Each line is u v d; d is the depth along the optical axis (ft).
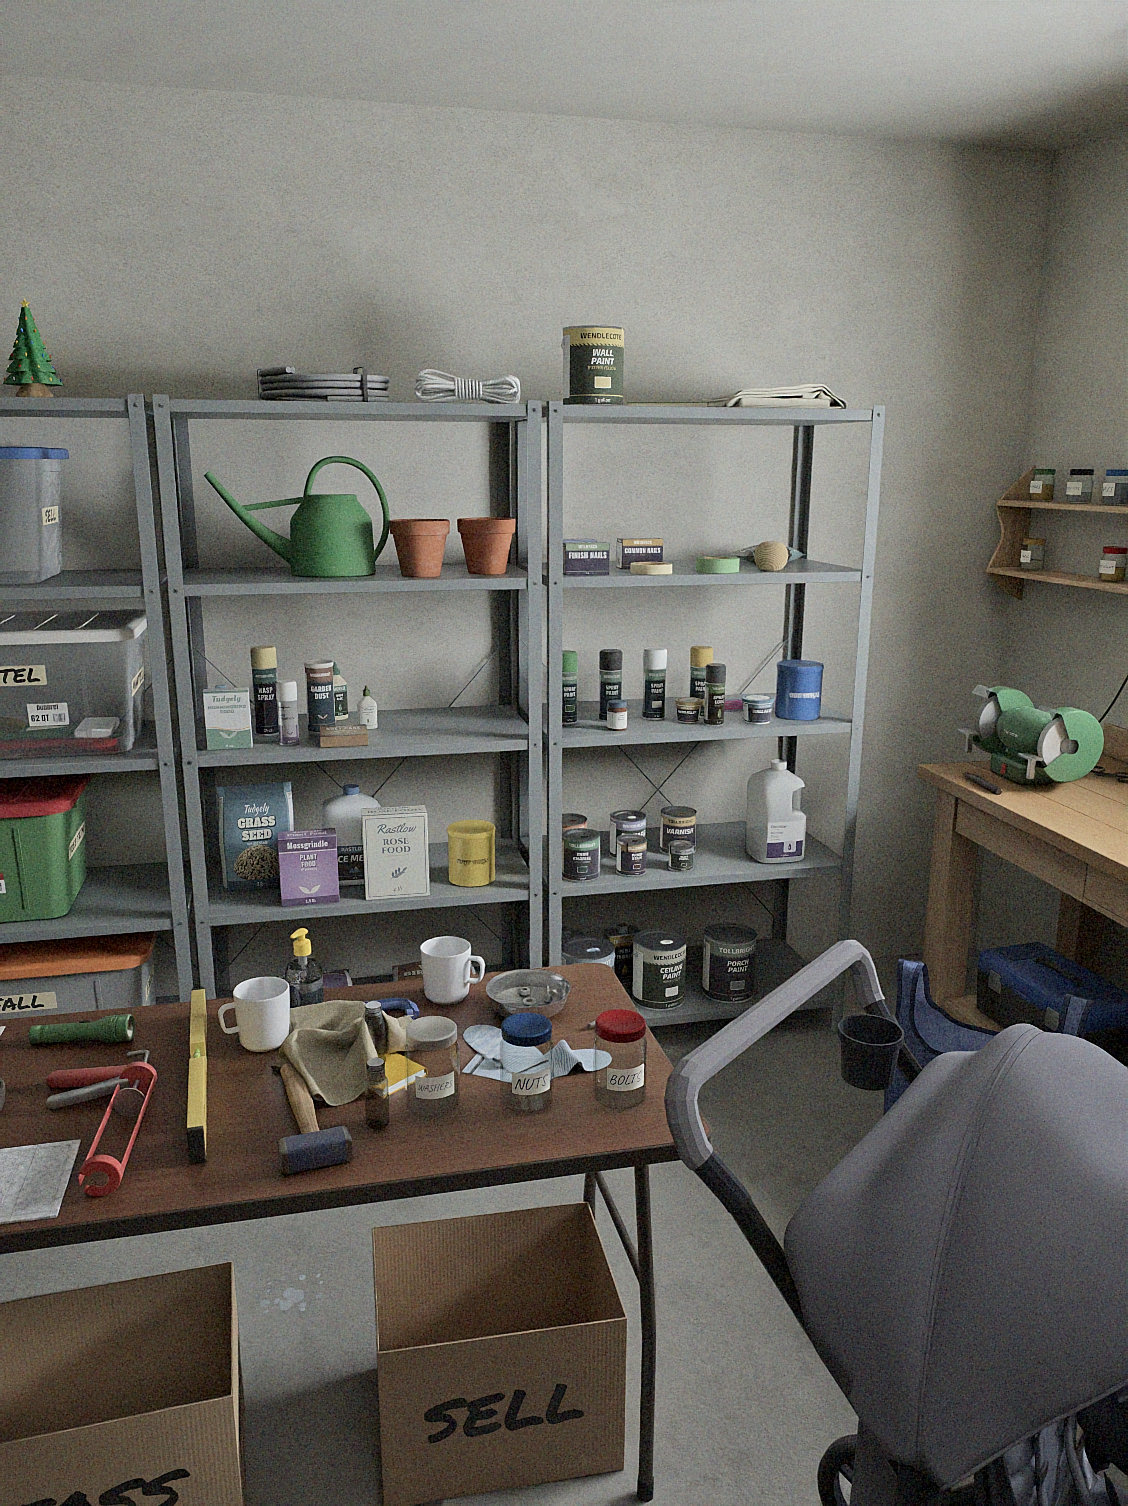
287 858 9.623
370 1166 5.083
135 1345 6.476
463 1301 7.058
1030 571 11.394
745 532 11.384
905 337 11.272
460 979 6.563
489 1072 5.856
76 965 9.429
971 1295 3.461
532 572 9.416
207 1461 5.633
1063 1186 3.480
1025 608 11.978
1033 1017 9.571
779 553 9.997
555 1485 6.255
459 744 9.639
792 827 10.726
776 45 8.372
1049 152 11.149
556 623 9.566
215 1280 6.518
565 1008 6.562
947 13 7.768
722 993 10.996
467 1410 6.047
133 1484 5.545
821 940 12.741
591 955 10.616
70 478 9.875
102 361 9.712
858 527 11.645
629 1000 6.662
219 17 7.879
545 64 8.787
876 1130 4.238
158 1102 5.586
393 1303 6.964
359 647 10.791
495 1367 6.015
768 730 10.261
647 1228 5.897
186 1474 5.614
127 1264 7.966
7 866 9.205
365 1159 5.134
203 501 10.165
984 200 11.118
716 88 9.337
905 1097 4.454
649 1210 5.906
